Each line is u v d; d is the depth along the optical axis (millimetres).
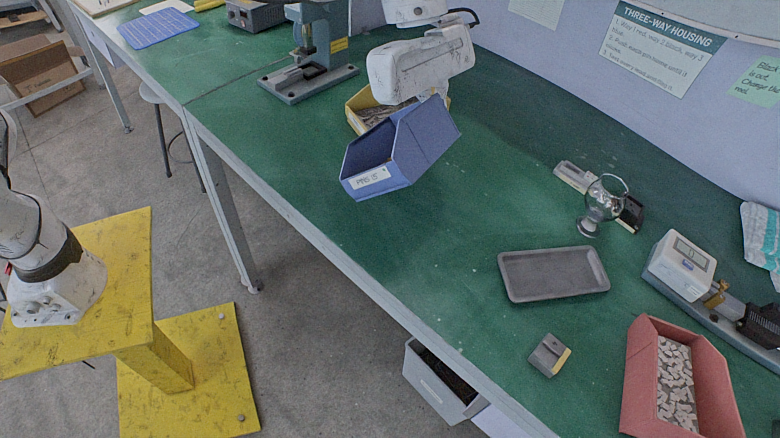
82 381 1130
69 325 634
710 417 381
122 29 1093
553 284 543
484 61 957
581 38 789
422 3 456
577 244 594
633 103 780
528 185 672
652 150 774
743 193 685
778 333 456
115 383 1140
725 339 481
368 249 576
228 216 1062
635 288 543
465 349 484
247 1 983
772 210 632
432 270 557
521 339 493
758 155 635
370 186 520
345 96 818
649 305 523
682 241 526
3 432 1011
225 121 758
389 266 559
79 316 640
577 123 809
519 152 728
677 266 498
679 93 685
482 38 998
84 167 1787
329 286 1423
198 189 1699
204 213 1614
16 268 548
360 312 1363
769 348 455
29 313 597
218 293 1384
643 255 584
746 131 629
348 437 1098
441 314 514
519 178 682
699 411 399
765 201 664
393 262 563
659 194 682
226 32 1035
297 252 1509
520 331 500
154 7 1211
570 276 552
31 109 2036
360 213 617
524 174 690
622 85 778
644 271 546
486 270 559
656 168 734
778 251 561
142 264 730
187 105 796
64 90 2152
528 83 902
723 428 361
